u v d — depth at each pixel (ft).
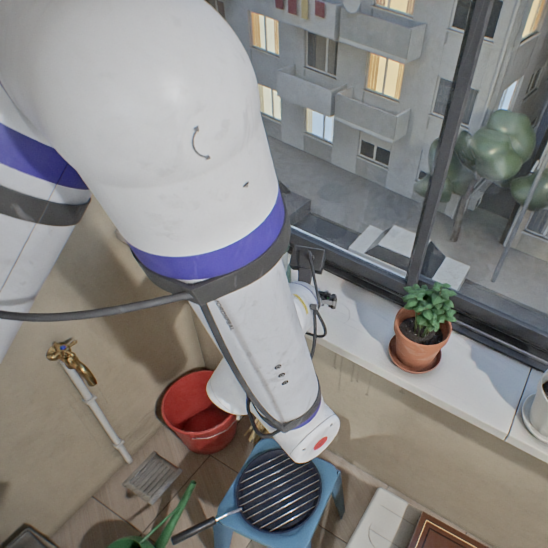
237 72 0.858
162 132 0.791
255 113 0.938
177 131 0.801
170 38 0.757
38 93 0.771
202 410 6.123
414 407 4.324
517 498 4.432
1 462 3.901
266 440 4.472
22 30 0.777
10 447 3.918
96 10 0.726
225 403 2.558
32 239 1.187
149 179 0.854
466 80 2.400
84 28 0.722
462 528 5.444
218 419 6.060
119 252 4.065
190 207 0.935
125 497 5.259
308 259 2.951
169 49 0.756
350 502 5.524
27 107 0.844
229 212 0.996
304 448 2.280
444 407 3.148
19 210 1.113
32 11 0.767
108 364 4.546
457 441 4.325
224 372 2.554
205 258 1.059
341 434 5.467
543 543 4.725
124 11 0.733
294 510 4.040
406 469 5.203
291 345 1.642
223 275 1.117
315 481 4.203
